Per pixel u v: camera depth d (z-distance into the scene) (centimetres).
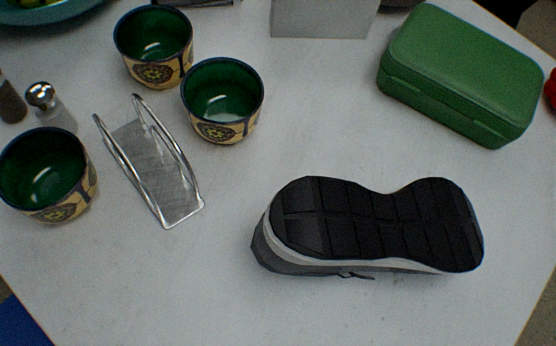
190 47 49.4
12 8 56.3
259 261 39.3
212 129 45.2
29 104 42.0
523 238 48.9
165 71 48.9
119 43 49.1
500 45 53.1
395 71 51.9
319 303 43.4
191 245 44.9
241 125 45.2
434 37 52.3
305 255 32.3
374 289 44.6
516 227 49.5
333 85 56.8
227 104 52.0
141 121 49.9
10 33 56.0
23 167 43.5
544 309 119.9
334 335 42.1
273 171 49.9
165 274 43.3
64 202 39.0
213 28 59.4
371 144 53.0
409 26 52.9
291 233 32.7
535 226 49.8
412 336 42.7
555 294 122.3
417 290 45.0
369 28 59.1
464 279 46.0
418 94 52.7
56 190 44.8
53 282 41.8
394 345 42.1
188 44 48.4
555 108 56.5
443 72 49.8
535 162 54.2
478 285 45.8
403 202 39.2
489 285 45.9
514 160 54.0
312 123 53.6
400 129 54.4
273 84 55.9
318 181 35.5
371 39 61.3
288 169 50.2
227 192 48.1
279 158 50.8
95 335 40.0
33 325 65.2
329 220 34.0
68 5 49.3
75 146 43.3
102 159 48.6
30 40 55.7
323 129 53.4
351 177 50.5
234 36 59.1
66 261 42.9
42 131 41.9
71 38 56.4
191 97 49.3
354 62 59.0
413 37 52.0
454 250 39.1
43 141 43.2
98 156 48.7
